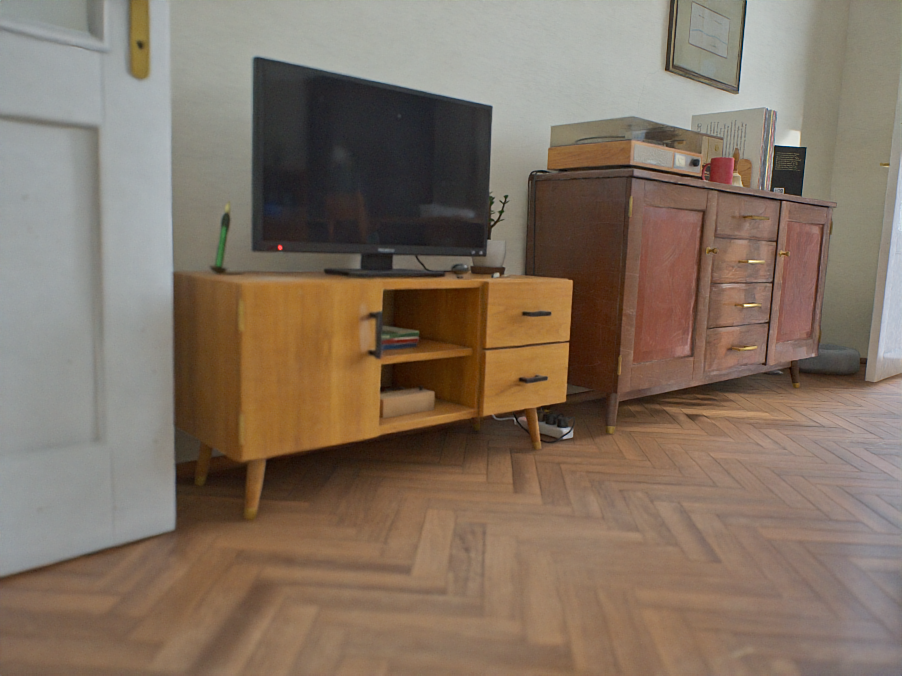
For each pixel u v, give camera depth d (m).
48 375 1.287
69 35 1.229
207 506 1.635
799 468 2.102
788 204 2.963
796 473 2.053
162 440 1.443
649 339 2.399
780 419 2.718
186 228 1.763
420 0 2.144
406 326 2.143
